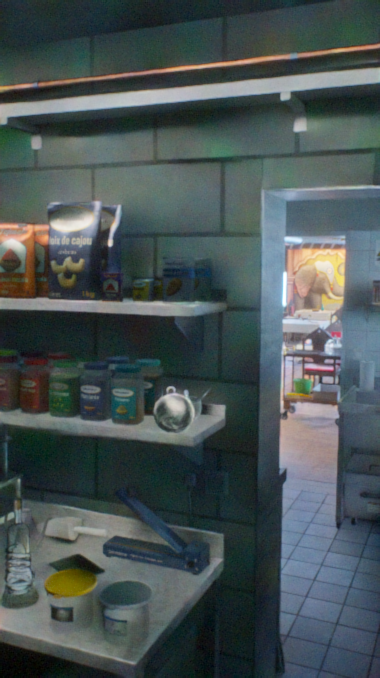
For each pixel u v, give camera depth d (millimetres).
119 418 1896
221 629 2122
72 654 1598
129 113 1967
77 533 2226
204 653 2084
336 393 7382
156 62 2004
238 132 1929
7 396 2045
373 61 1768
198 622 2153
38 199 2219
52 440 2301
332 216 4999
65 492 2304
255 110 1903
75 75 2115
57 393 1974
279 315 2152
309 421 7608
